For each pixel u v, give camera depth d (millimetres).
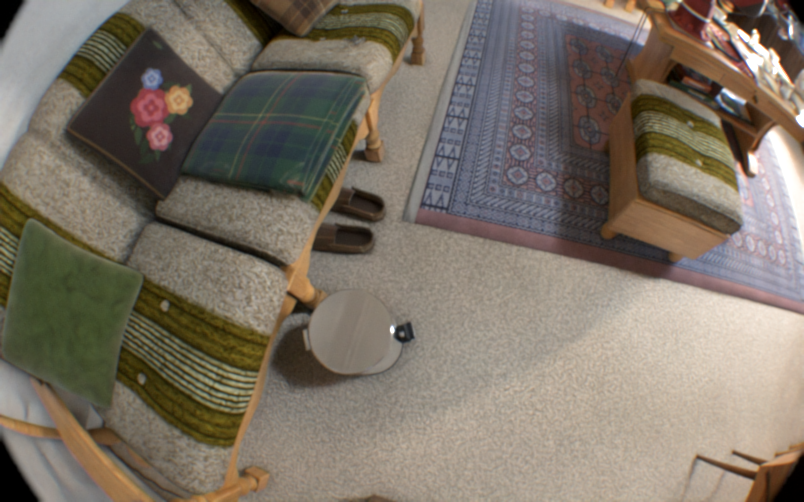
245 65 1014
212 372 568
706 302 935
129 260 699
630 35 1615
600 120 1301
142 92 612
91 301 521
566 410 866
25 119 463
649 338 920
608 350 925
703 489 628
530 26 1632
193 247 685
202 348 585
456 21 1685
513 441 846
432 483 814
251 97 810
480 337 987
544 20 1664
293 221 719
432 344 990
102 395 508
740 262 966
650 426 797
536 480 785
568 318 983
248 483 723
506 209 1150
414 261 1105
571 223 1109
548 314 995
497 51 1529
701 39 735
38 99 492
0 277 344
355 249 1096
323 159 734
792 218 1001
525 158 1235
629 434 800
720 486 603
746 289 916
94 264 549
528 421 867
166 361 578
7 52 241
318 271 1115
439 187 1206
